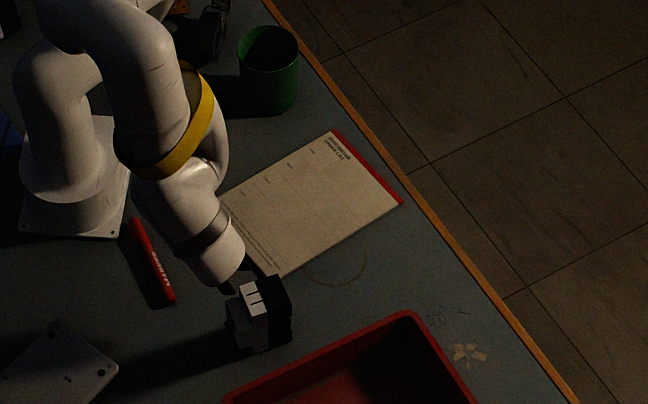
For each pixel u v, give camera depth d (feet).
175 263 5.979
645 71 9.841
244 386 5.439
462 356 5.744
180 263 5.979
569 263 8.951
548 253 8.991
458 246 6.044
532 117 9.603
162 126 4.891
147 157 4.980
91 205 5.906
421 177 9.312
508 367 5.720
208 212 5.305
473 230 9.083
